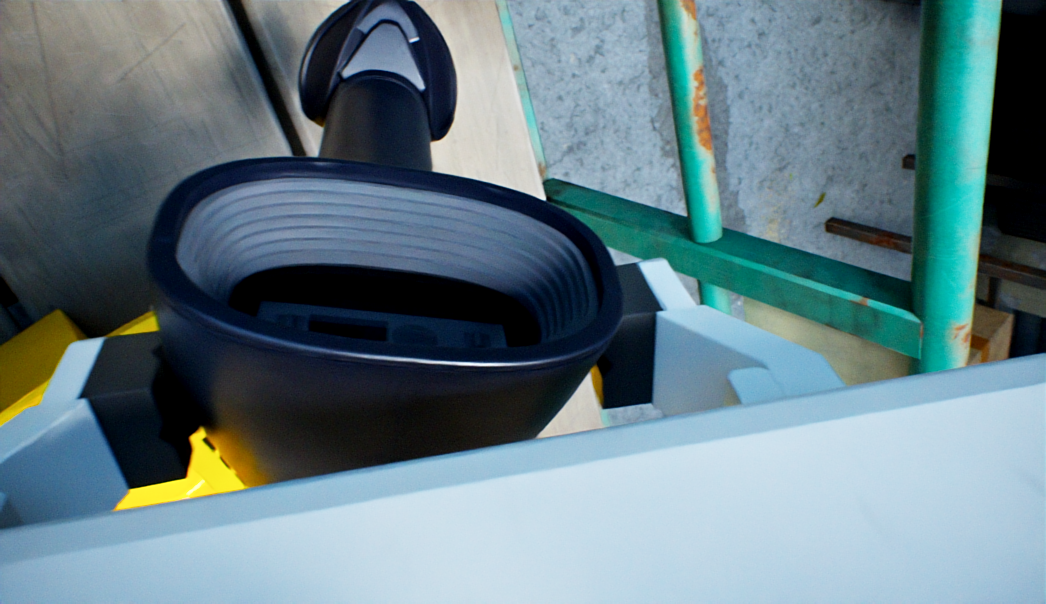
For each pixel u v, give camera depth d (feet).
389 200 0.381
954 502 0.243
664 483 0.255
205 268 0.332
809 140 5.615
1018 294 7.583
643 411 5.317
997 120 7.552
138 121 1.014
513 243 0.394
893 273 7.154
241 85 1.082
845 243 6.410
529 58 3.827
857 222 6.432
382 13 0.710
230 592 0.228
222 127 1.083
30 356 0.892
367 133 0.619
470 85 1.316
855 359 1.221
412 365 0.302
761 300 1.211
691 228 1.264
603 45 4.105
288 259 0.376
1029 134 6.471
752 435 0.270
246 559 0.238
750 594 0.221
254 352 0.295
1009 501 0.243
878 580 0.222
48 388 0.359
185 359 0.321
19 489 0.326
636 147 4.493
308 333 0.295
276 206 0.364
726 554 0.232
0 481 0.317
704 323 0.374
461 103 1.316
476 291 0.406
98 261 1.034
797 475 0.255
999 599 0.216
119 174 1.018
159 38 1.001
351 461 0.366
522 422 0.363
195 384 0.334
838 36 5.454
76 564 0.239
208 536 0.245
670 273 0.415
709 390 0.378
